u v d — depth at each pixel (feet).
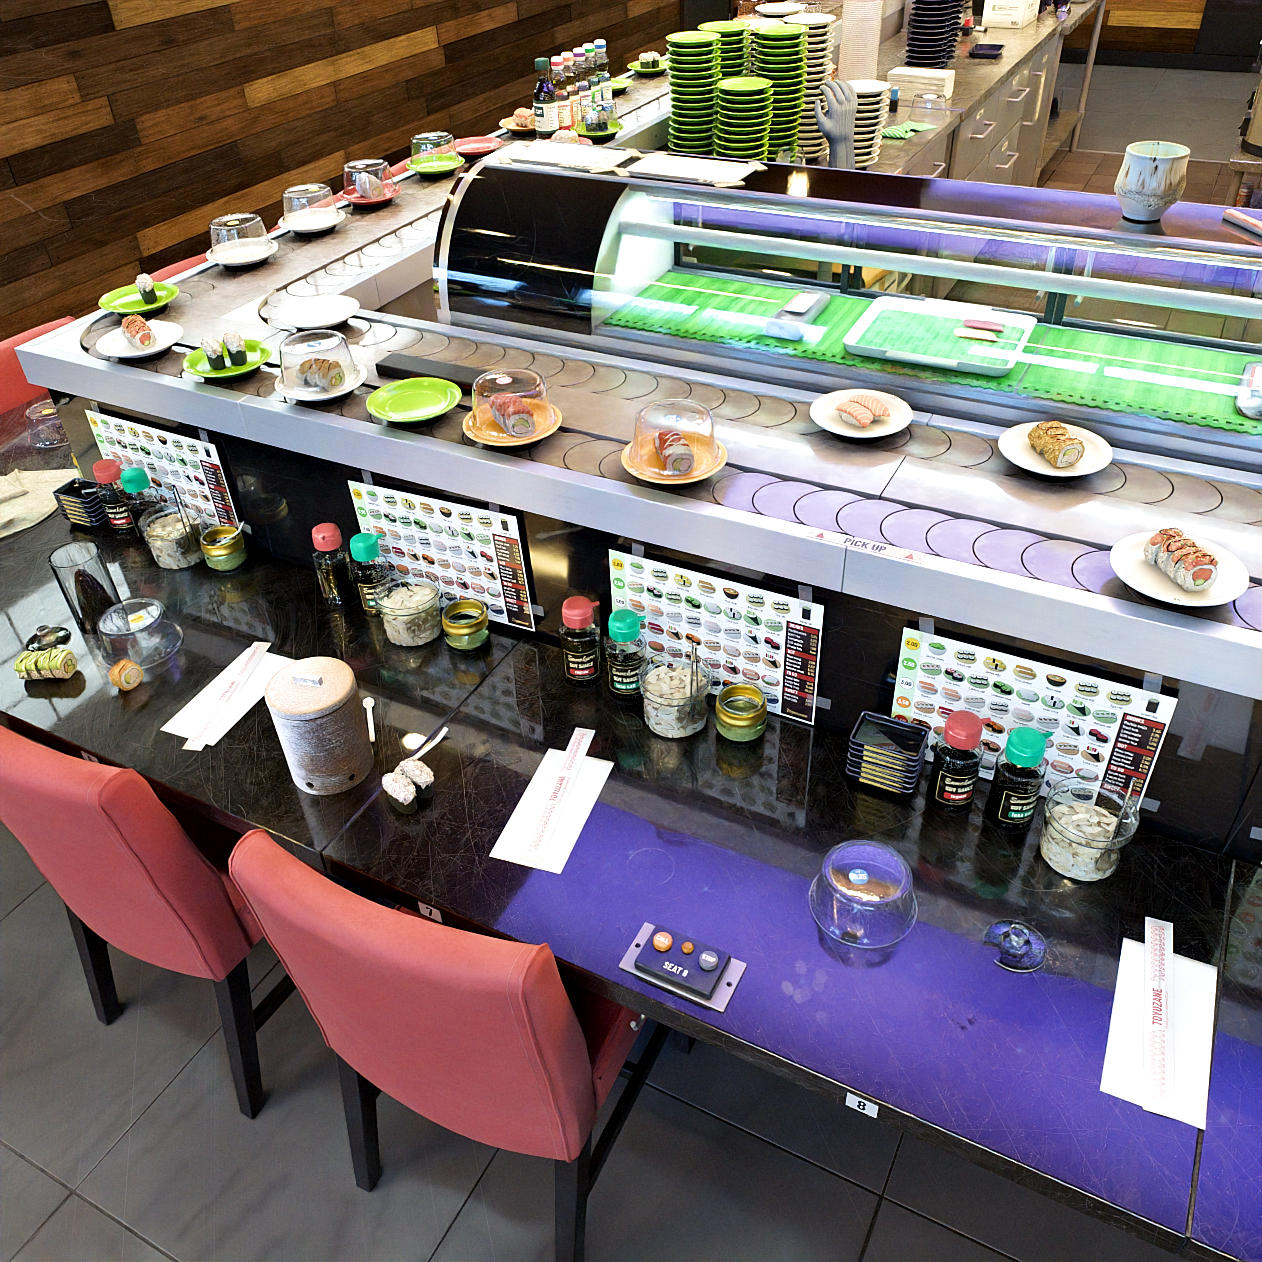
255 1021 6.049
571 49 22.322
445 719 5.379
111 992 6.716
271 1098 6.370
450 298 6.503
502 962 3.847
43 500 7.240
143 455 6.617
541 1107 4.506
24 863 7.877
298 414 5.696
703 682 5.213
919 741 4.773
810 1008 4.037
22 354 6.562
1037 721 4.579
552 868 4.607
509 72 20.707
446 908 4.471
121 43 13.626
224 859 5.896
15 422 8.202
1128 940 4.206
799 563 4.663
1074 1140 3.610
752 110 9.560
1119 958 4.147
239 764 5.189
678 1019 4.075
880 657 4.829
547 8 21.230
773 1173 5.904
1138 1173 3.518
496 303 6.363
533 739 5.237
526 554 5.543
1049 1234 5.600
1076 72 26.026
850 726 5.151
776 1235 5.653
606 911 4.423
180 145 14.770
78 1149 6.178
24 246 13.209
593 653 5.382
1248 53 25.063
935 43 12.797
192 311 6.914
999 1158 3.594
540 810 4.865
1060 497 4.738
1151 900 4.350
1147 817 4.632
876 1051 3.890
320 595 6.257
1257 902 4.321
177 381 6.086
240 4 15.033
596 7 22.724
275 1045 6.640
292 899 4.119
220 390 5.969
